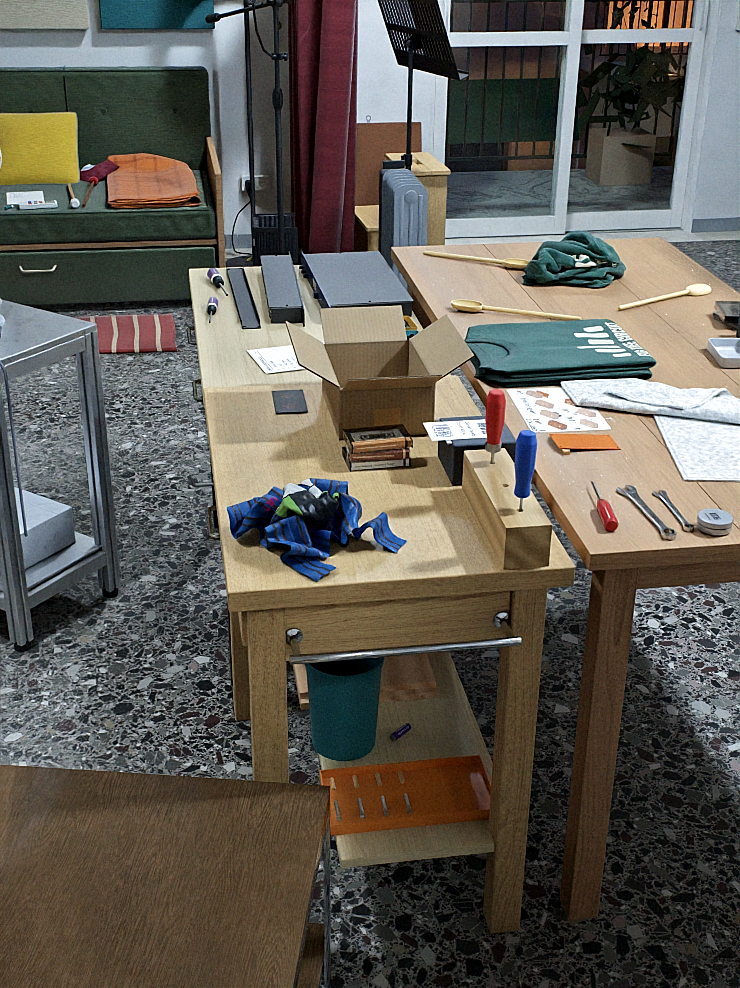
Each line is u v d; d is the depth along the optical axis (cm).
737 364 257.7
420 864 239.6
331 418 237.6
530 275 307.2
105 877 173.9
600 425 231.4
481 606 194.3
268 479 214.3
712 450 221.2
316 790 190.5
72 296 526.7
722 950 221.9
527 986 214.1
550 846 244.4
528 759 207.8
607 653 202.0
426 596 186.8
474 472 202.3
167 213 518.6
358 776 230.9
